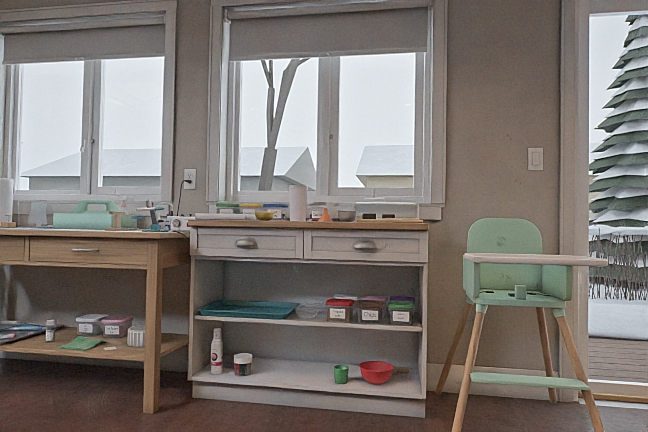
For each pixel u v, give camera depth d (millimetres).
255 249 2064
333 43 2512
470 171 2320
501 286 2038
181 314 2569
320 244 2020
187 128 2594
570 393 2201
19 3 2808
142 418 1924
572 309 2210
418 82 2510
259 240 2069
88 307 2671
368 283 2366
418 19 2436
